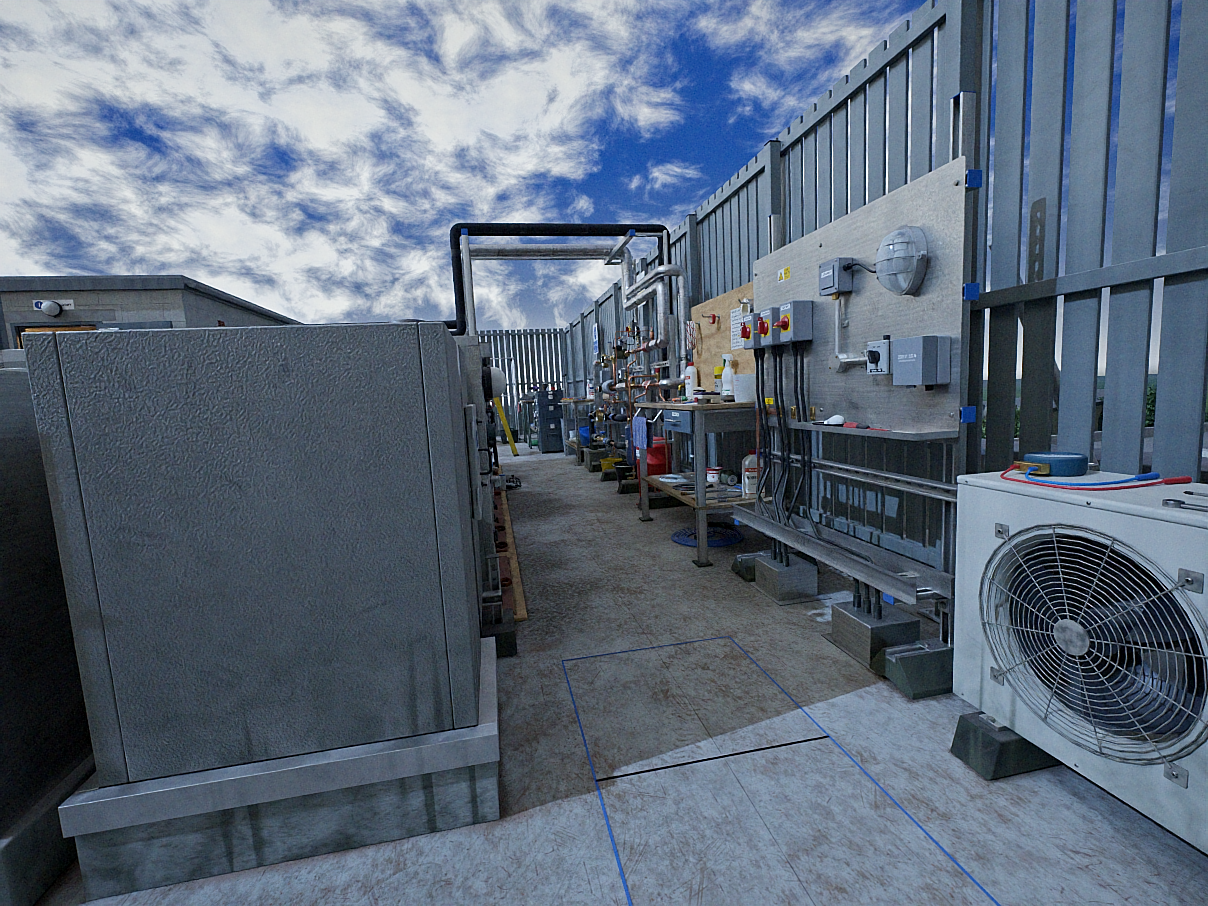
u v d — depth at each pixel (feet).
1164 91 4.333
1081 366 5.059
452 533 3.701
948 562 5.396
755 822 3.736
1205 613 2.875
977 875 3.257
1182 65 4.188
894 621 5.704
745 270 11.298
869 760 4.283
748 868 3.385
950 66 5.836
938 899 3.121
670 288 14.022
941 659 5.243
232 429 3.370
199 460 3.351
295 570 3.527
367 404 3.510
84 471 3.237
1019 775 4.042
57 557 3.879
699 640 6.440
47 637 3.743
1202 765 2.936
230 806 3.473
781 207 9.799
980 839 3.507
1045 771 4.068
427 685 3.775
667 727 4.831
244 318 28.493
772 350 7.636
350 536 3.573
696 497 9.098
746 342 8.101
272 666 3.560
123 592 3.344
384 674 3.709
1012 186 5.578
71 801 3.325
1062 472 4.054
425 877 3.440
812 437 9.385
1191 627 2.921
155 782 3.457
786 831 3.648
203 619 3.449
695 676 5.656
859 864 3.372
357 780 3.616
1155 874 3.205
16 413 3.632
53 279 21.610
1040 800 3.798
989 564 4.104
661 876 3.361
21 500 3.620
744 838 3.609
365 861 3.584
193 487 3.360
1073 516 3.497
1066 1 4.962
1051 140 5.171
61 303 21.901
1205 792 2.932
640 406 11.776
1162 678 3.421
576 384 33.869
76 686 3.961
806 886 3.244
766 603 7.430
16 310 21.637
